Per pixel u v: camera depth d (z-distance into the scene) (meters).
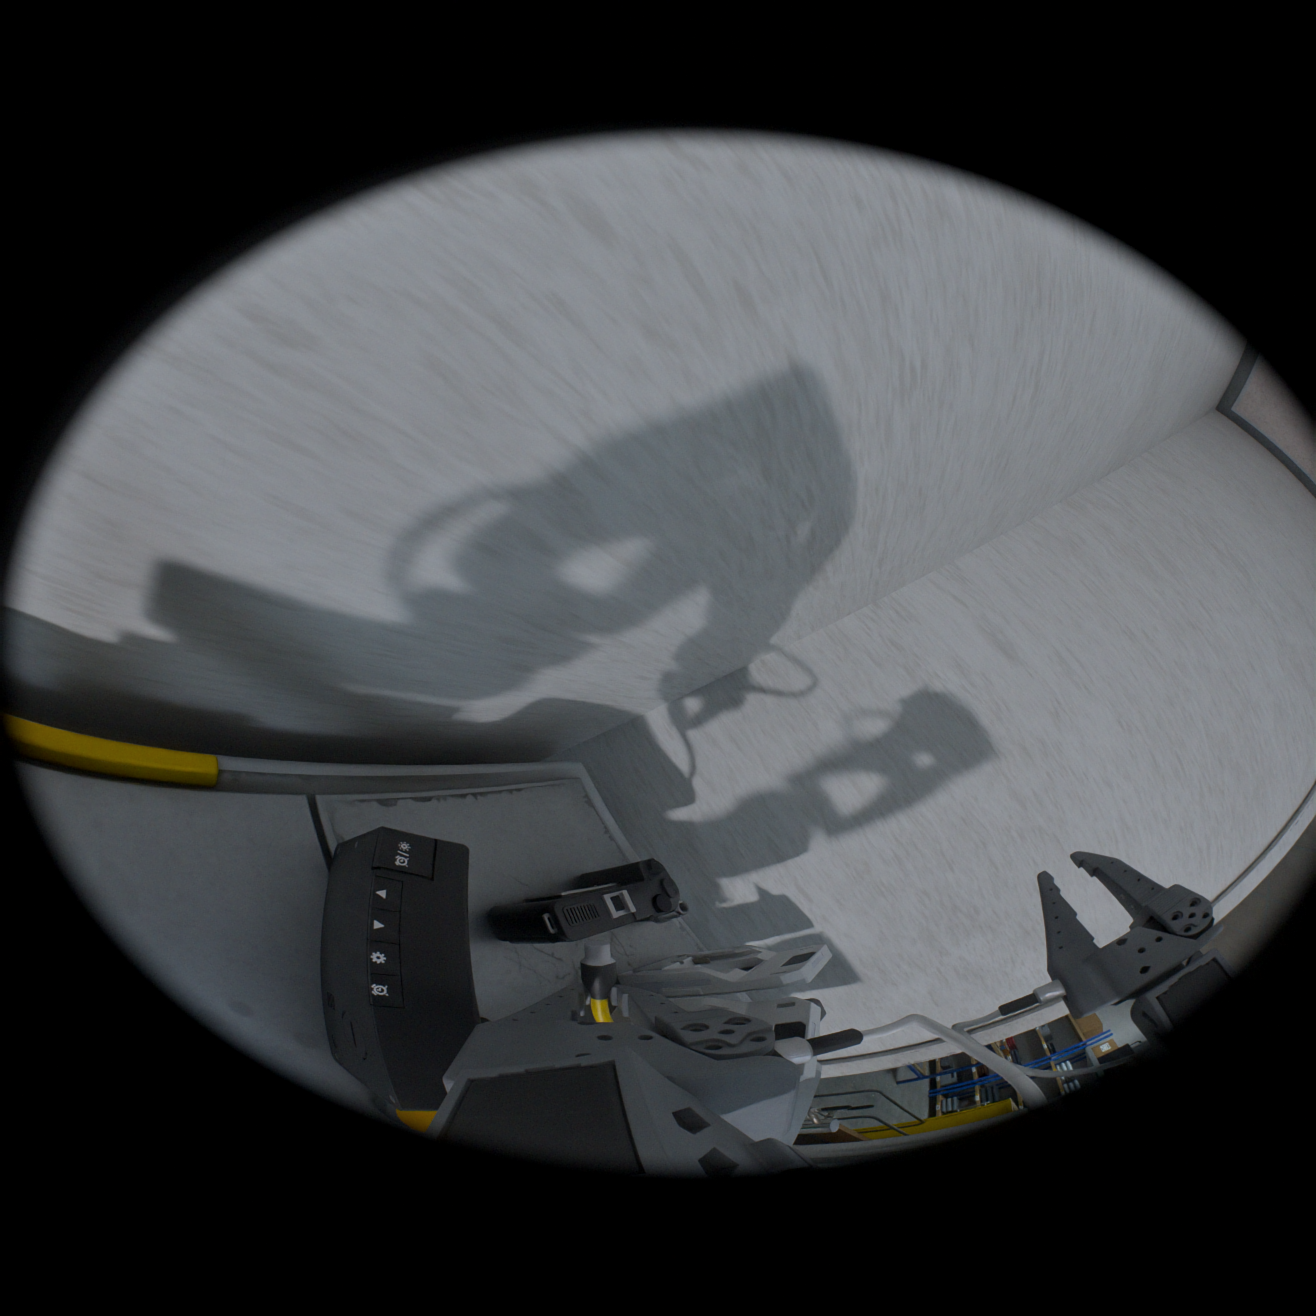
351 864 0.097
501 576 0.152
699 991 0.141
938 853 0.287
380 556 0.111
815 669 0.398
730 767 0.397
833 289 0.061
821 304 0.068
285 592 0.097
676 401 0.101
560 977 0.141
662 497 0.147
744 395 0.106
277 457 0.055
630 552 0.174
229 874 0.057
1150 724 0.229
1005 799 0.281
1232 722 0.162
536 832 0.245
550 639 0.218
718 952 0.205
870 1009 0.218
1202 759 0.177
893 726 0.350
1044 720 0.289
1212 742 0.175
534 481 0.114
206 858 0.053
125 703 0.061
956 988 0.196
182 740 0.109
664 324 0.069
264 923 0.052
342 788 0.154
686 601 0.239
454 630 0.171
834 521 0.212
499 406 0.080
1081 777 0.252
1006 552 0.350
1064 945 0.057
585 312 0.058
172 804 0.053
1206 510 0.210
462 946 0.081
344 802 0.141
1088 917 0.174
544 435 0.097
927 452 0.169
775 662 0.416
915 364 0.102
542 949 0.155
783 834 0.352
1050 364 0.099
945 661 0.349
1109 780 0.235
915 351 0.094
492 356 0.062
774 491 0.167
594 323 0.063
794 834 0.349
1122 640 0.268
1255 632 0.157
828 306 0.069
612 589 0.196
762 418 0.120
